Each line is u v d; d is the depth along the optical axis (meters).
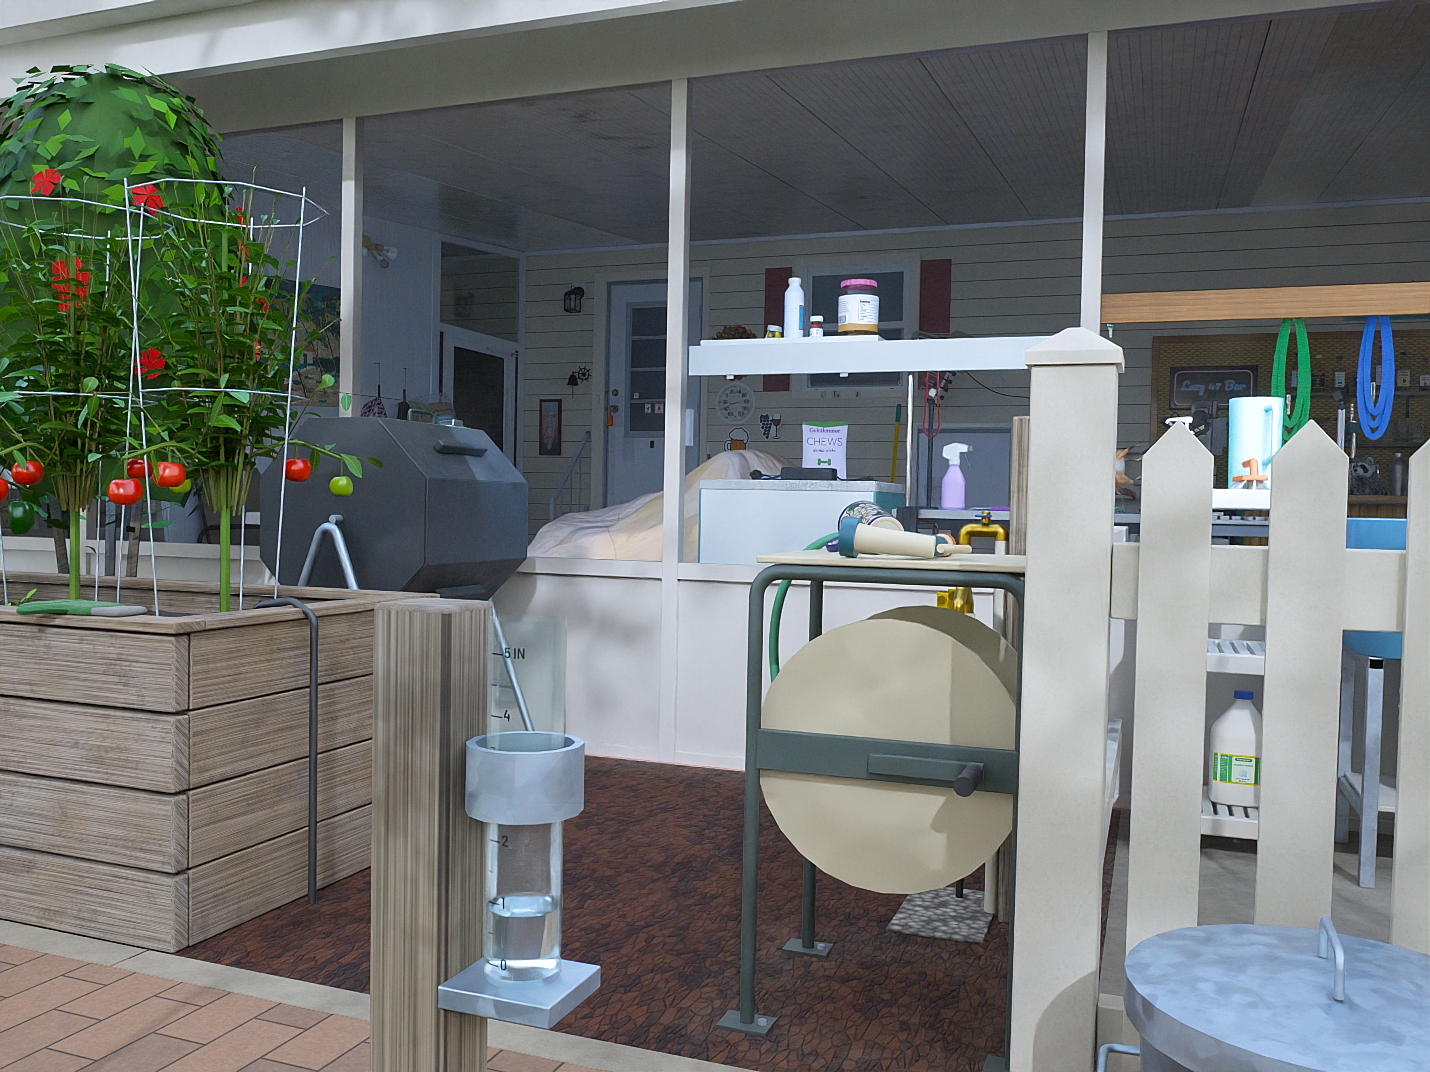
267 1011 1.834
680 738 3.694
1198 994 0.997
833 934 2.223
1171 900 1.287
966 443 8.812
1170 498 1.278
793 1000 1.920
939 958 2.113
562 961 0.547
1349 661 2.898
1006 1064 1.679
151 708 2.051
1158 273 8.316
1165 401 8.291
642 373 9.739
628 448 9.794
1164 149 6.182
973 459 8.796
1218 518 3.925
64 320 2.634
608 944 2.149
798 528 3.599
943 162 6.469
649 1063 1.689
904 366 3.454
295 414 2.891
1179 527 1.276
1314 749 1.234
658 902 2.383
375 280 8.145
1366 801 2.554
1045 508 1.315
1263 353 8.064
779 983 1.988
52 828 2.140
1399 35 4.236
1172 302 3.195
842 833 1.790
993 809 1.710
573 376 9.808
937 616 2.014
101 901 2.102
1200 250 8.208
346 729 2.473
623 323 9.785
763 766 1.798
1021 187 7.246
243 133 4.254
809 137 5.822
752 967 1.813
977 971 2.056
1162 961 1.073
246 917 2.212
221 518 2.502
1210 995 0.993
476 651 0.538
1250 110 5.341
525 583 3.875
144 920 2.067
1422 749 1.199
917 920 2.290
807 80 4.788
